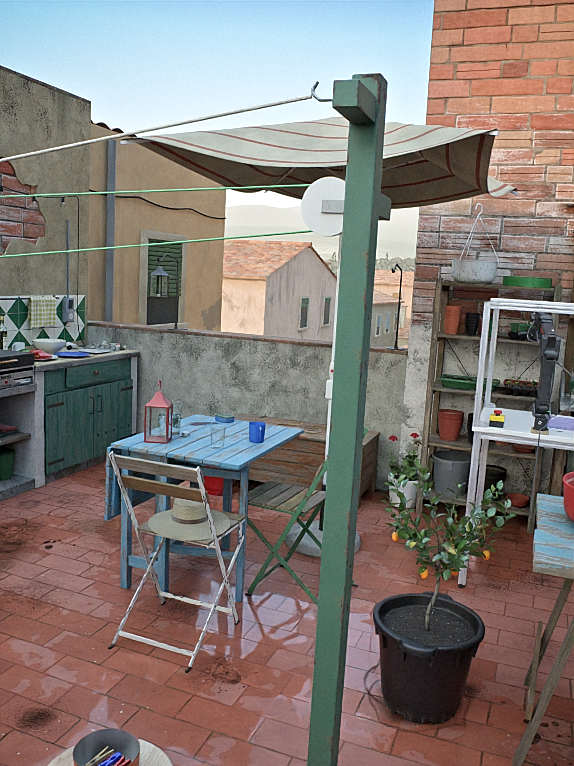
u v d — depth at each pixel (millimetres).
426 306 4666
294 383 5108
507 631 2977
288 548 3792
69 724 2203
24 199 4912
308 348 5032
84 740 1411
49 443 4606
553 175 4258
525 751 2063
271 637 2834
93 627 2828
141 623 2886
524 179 4324
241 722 2271
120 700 2352
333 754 1249
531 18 4181
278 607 3103
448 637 2339
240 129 3213
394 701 2335
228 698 2401
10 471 4498
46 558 3472
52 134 5088
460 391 4263
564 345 4362
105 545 3686
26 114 4812
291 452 4652
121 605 3035
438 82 4441
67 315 5423
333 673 1216
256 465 4766
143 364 5591
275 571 3483
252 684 2493
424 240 4612
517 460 4566
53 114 5072
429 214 4579
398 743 2203
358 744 2189
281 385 5151
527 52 4218
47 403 4545
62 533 3814
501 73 4295
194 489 2522
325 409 5043
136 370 5548
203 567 3483
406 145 2818
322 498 3246
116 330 5647
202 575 3389
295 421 4999
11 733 2136
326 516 1181
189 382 5450
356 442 1147
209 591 3221
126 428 5466
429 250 4609
